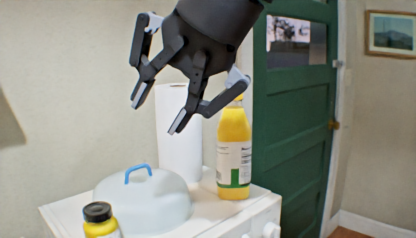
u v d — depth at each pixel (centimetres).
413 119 183.0
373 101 203.2
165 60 30.6
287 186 163.4
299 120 160.2
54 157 71.9
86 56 73.9
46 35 65.0
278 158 148.9
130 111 86.4
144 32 30.5
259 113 131.2
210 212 61.6
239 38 28.0
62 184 74.4
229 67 30.0
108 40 77.5
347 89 201.5
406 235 193.9
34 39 63.0
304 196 179.4
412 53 174.0
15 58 60.4
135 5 81.1
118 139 85.1
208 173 80.6
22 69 62.2
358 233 223.5
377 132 204.9
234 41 27.8
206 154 111.8
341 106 193.2
